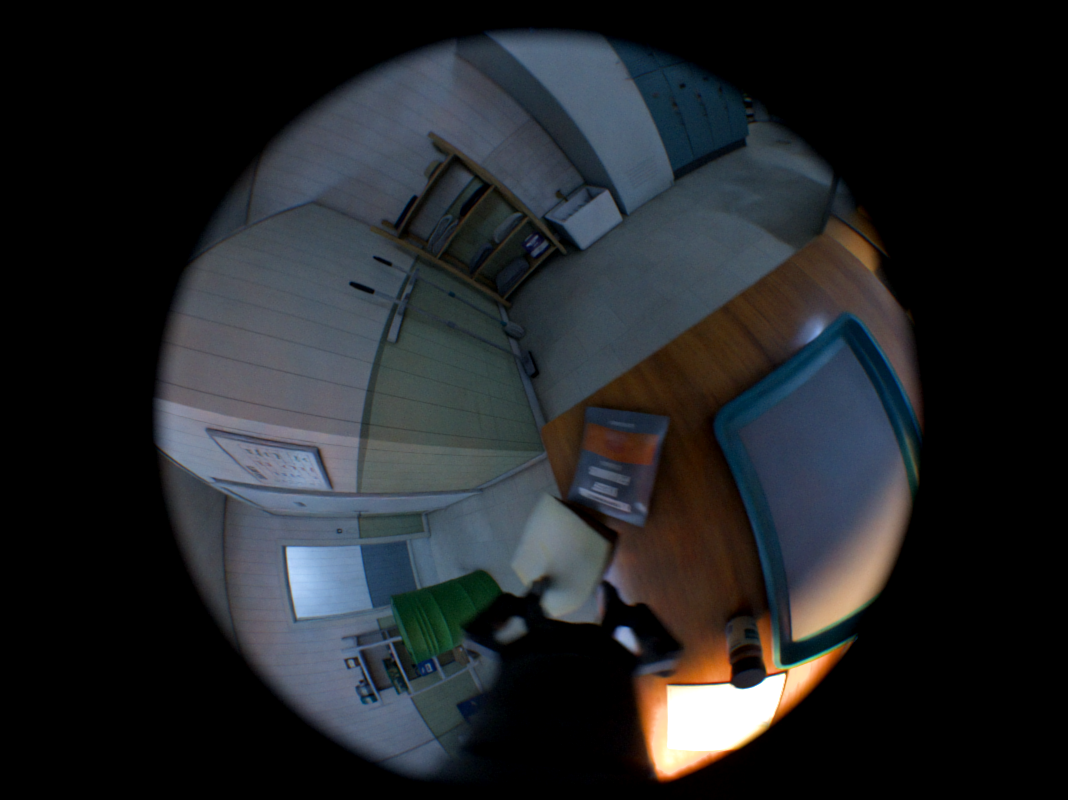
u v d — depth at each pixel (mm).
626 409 296
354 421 470
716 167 500
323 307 472
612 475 252
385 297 683
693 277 787
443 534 2112
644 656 54
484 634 78
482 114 407
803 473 107
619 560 252
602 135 492
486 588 1297
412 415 655
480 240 1410
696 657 113
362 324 616
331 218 558
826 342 85
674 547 207
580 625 87
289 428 292
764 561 105
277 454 317
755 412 166
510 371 1369
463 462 920
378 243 882
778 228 353
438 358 899
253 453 248
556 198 1188
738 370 189
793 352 129
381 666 768
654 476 233
